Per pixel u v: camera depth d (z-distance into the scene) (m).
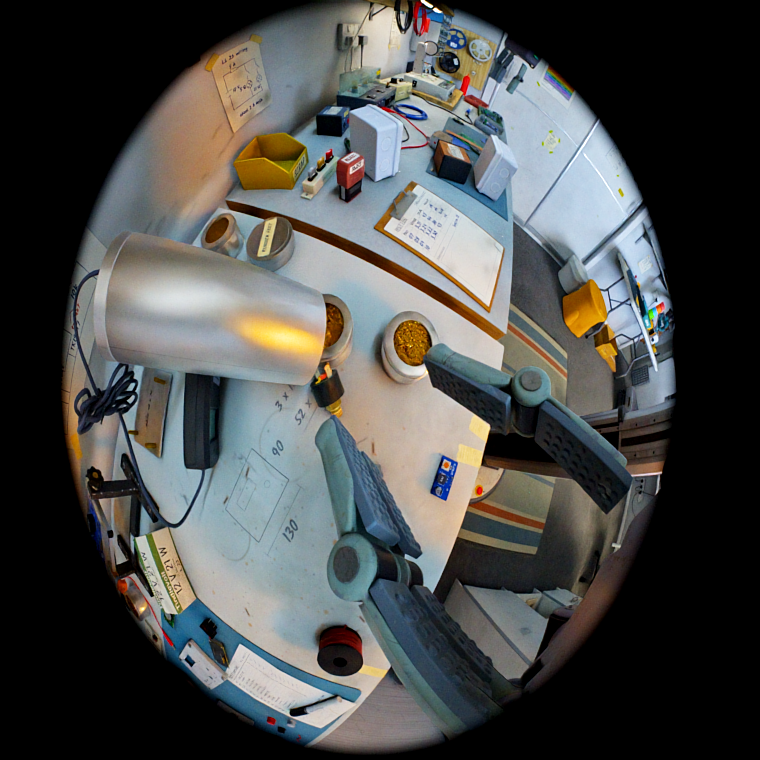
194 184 0.222
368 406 0.239
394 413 0.240
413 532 0.214
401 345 0.217
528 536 1.013
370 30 0.261
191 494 0.195
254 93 0.204
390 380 0.247
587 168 0.670
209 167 0.232
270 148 0.289
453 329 0.269
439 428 0.241
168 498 0.187
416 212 0.303
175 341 0.092
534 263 1.499
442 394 0.249
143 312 0.071
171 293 0.082
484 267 0.293
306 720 0.112
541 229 1.483
